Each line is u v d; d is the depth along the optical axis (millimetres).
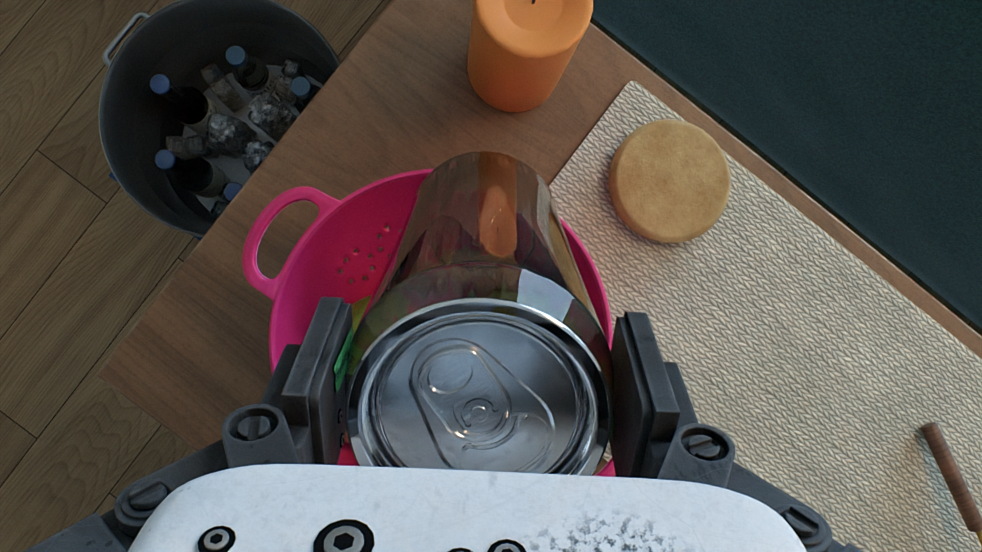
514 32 390
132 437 1231
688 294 509
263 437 134
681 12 963
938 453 507
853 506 515
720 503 105
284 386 141
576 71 512
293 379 143
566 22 393
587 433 159
